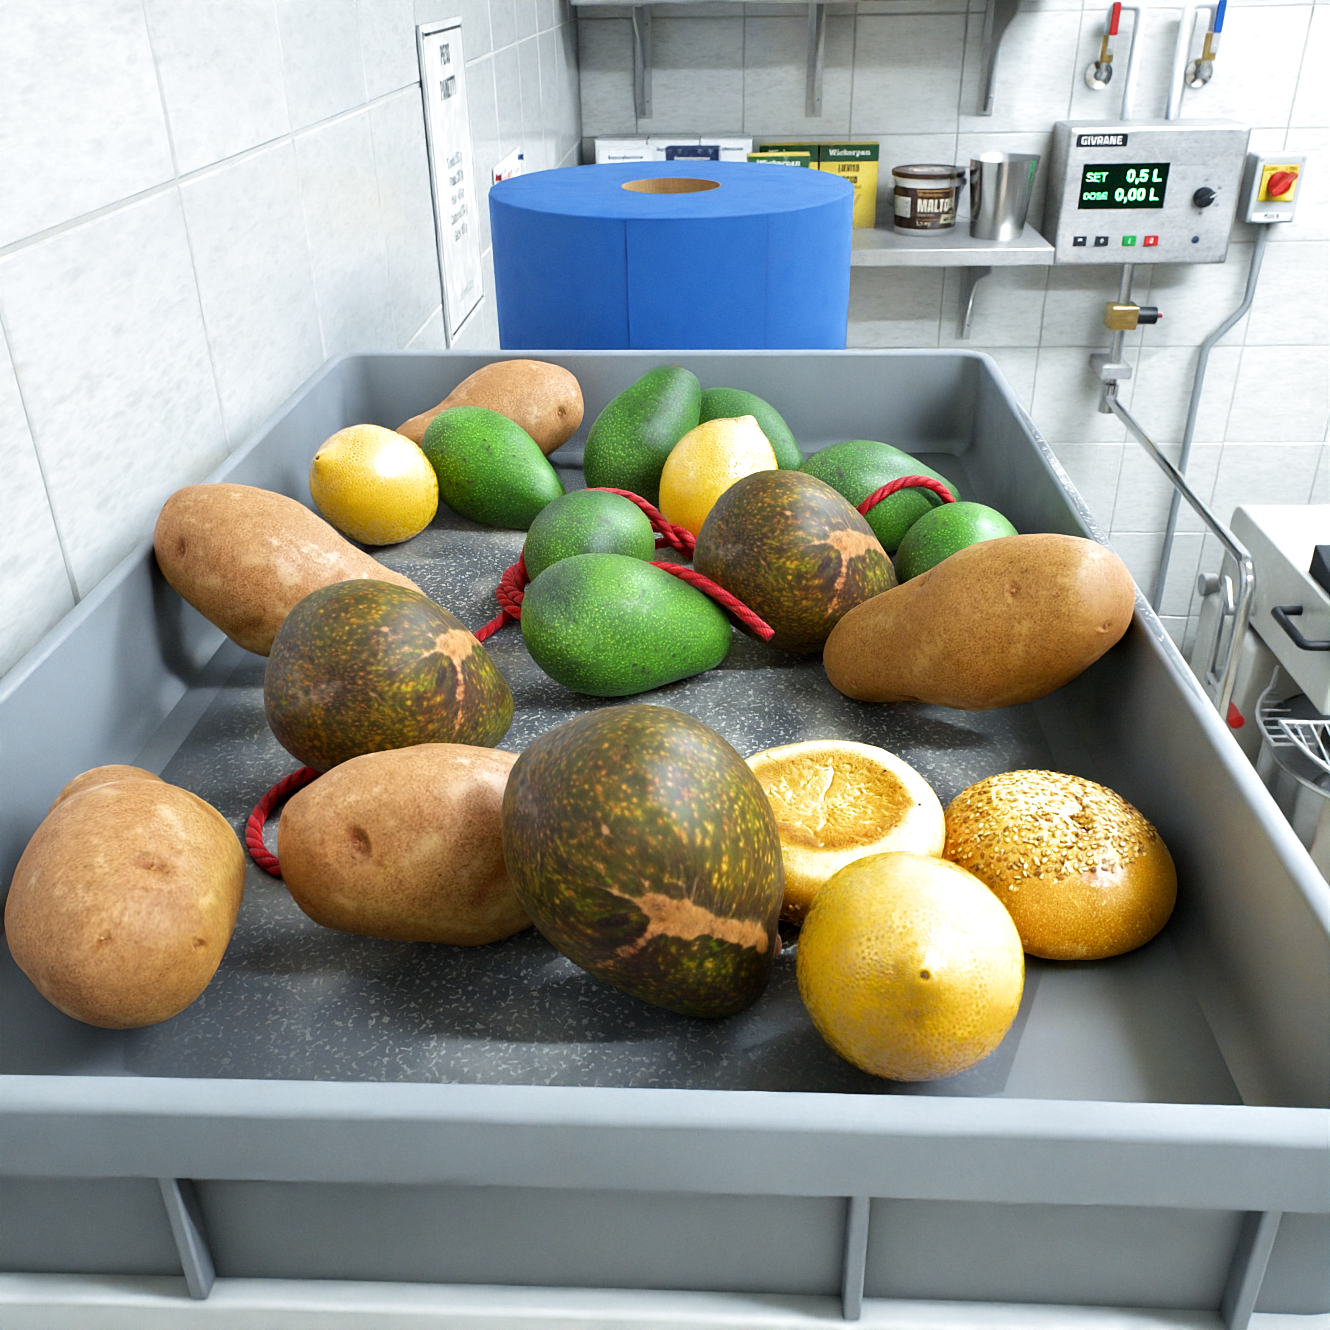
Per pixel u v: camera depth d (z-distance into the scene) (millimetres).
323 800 373
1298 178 2427
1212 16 2320
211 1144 277
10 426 538
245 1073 360
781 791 415
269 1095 276
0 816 426
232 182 772
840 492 627
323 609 436
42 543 563
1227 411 2703
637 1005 381
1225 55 2390
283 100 858
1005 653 463
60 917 333
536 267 866
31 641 555
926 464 780
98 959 330
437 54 1277
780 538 521
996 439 718
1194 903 406
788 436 717
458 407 696
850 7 2379
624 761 331
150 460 666
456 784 376
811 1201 287
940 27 2388
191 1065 363
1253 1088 348
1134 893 386
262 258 822
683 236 820
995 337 2651
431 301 1278
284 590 516
